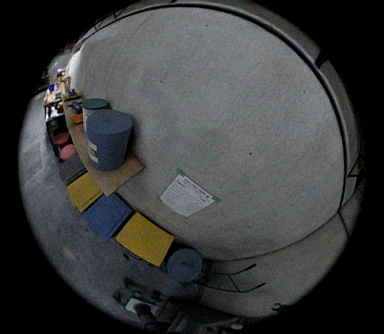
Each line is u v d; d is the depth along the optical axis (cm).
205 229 61.1
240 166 33.2
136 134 41.1
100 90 34.8
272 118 22.3
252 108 23.4
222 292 50.3
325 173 17.7
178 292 59.9
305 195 26.7
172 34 14.6
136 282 50.4
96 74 28.8
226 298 37.1
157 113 33.4
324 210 21.6
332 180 15.4
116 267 53.3
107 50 17.8
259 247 59.8
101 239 69.1
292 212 33.2
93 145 22.3
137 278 56.5
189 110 29.8
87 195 57.7
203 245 81.7
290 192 29.7
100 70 26.9
